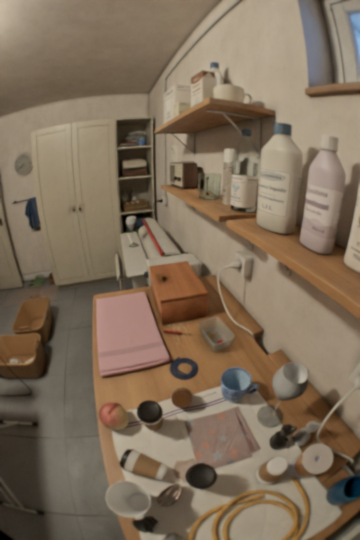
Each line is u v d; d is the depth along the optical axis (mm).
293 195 489
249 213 724
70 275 2592
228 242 1075
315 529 160
